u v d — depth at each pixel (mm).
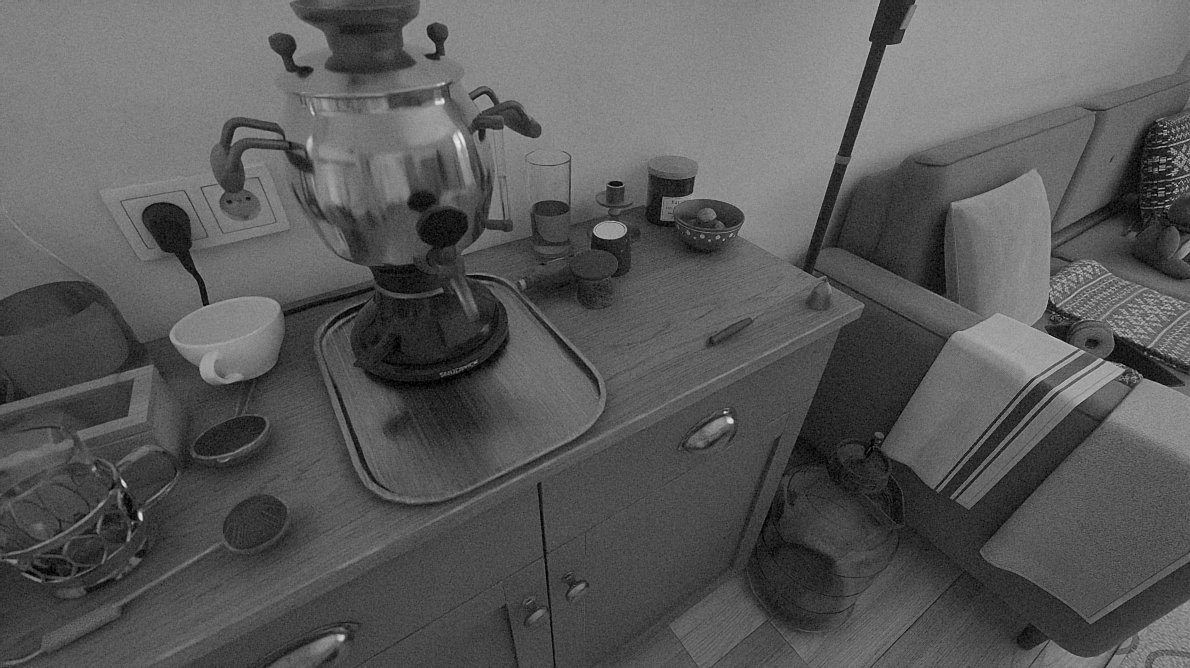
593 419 509
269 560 405
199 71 516
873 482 930
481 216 503
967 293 1168
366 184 415
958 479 1087
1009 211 1153
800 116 1058
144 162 529
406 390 551
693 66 845
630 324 654
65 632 352
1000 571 1089
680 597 1026
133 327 602
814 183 1214
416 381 562
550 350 607
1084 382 914
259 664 427
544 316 643
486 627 636
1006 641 1163
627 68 779
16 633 361
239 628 376
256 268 642
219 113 542
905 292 1143
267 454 485
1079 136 1429
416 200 432
